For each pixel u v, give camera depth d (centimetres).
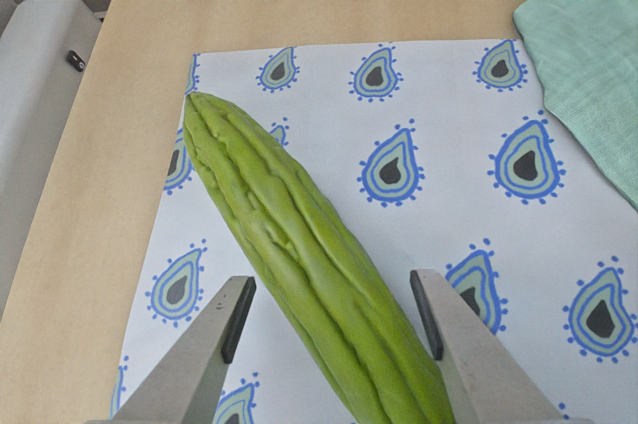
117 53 18.5
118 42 18.8
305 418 11.4
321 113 15.1
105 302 13.9
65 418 12.6
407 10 16.5
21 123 27.9
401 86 15.0
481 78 14.5
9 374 13.5
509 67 14.5
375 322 8.7
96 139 16.7
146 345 12.9
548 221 12.2
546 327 11.1
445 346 7.5
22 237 28.1
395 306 9.3
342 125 14.8
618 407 10.1
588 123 12.2
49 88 30.1
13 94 28.1
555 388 10.5
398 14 16.5
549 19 13.8
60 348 13.6
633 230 11.7
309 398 11.6
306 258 9.3
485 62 14.7
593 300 11.1
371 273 9.6
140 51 18.3
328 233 9.7
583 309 11.1
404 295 12.2
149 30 18.7
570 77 12.5
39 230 15.5
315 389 11.6
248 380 12.1
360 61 15.8
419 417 8.1
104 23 19.5
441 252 12.5
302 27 17.1
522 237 12.2
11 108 27.7
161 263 14.0
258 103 15.9
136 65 18.0
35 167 29.1
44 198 16.1
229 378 12.2
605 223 11.9
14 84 28.5
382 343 8.7
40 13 31.3
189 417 6.4
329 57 16.1
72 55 31.7
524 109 13.8
